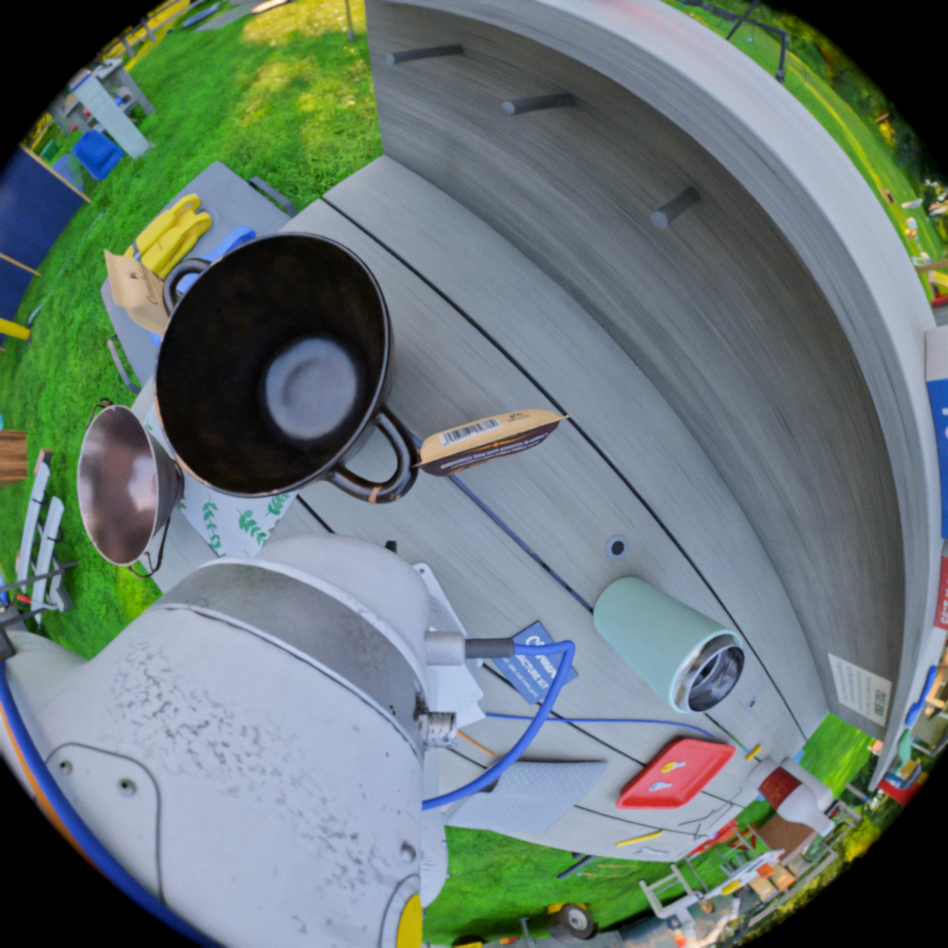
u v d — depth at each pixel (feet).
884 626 0.576
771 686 1.243
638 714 1.155
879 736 0.657
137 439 0.853
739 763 1.246
